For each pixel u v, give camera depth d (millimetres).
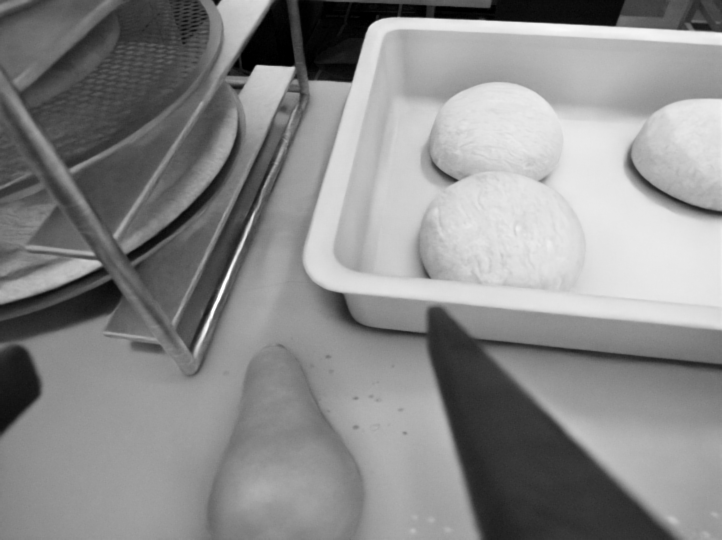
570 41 392
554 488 52
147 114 259
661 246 335
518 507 51
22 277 274
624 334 253
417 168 394
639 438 253
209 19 331
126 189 226
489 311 252
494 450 59
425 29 402
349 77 1490
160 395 277
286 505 179
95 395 278
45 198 323
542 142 351
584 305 219
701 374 275
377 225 353
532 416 64
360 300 263
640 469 243
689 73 395
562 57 401
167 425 265
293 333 301
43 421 268
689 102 364
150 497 242
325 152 414
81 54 283
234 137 355
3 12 177
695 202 346
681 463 244
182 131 254
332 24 1781
